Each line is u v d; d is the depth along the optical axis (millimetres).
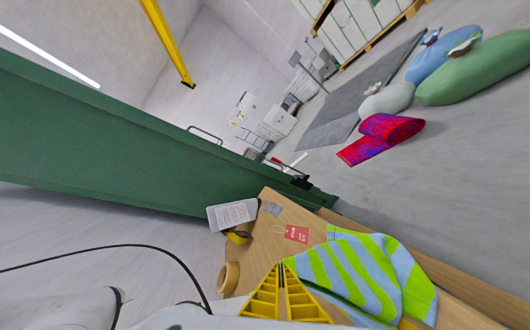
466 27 769
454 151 661
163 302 351
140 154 551
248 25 3056
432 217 600
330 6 2178
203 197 703
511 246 426
